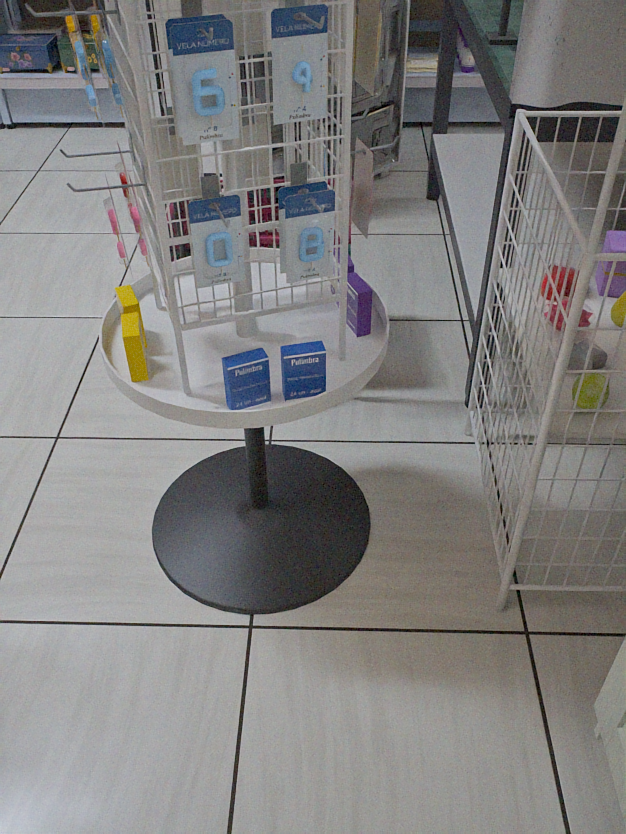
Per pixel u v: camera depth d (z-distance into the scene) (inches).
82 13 33.68
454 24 91.41
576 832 44.34
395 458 67.82
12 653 53.66
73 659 53.25
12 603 56.83
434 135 99.72
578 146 96.35
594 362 48.40
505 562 54.14
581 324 51.23
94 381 76.73
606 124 54.60
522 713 49.82
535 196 85.87
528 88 52.09
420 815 45.15
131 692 51.32
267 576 57.28
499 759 47.58
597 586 53.68
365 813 45.29
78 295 88.93
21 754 48.24
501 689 51.10
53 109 126.11
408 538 60.96
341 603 56.43
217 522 60.97
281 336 49.74
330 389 43.76
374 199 106.68
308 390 44.49
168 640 54.29
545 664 52.45
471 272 73.69
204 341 49.44
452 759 47.62
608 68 51.39
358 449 68.76
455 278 90.60
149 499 64.54
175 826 44.90
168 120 45.05
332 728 49.23
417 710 50.07
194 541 59.86
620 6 48.99
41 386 76.23
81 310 86.53
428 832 44.44
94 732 49.26
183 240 49.81
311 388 44.44
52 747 48.56
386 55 99.75
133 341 44.46
